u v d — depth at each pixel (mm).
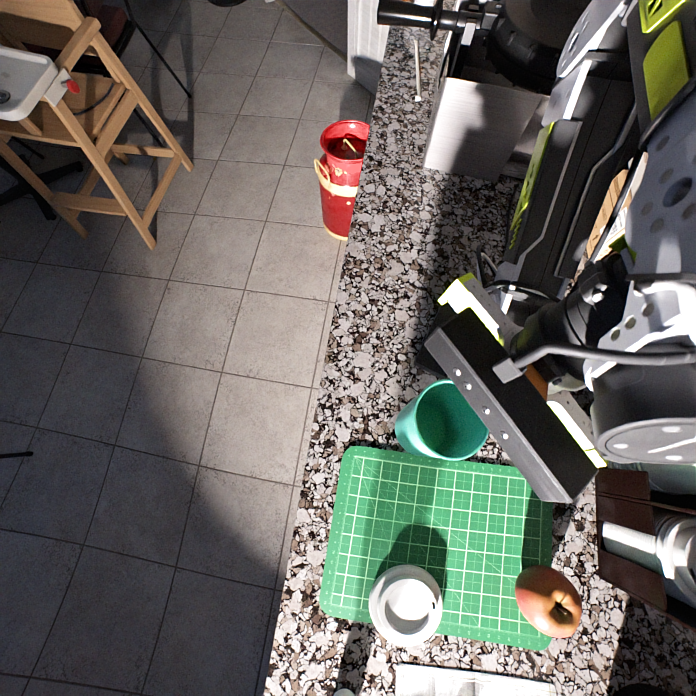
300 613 381
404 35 734
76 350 1434
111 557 1175
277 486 1267
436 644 371
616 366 154
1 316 1487
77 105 1180
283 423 1343
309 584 392
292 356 1429
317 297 1514
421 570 390
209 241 1610
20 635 1102
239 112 1910
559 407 242
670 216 130
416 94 665
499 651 368
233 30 2182
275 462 1295
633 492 364
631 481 370
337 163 1207
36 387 1379
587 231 288
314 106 1920
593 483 428
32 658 1082
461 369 191
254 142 1823
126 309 1497
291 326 1471
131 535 1200
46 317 1485
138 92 1272
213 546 1194
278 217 1651
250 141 1826
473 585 389
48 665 1076
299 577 395
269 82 1998
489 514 416
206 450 1306
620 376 150
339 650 369
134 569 1163
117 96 1205
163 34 2168
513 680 359
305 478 433
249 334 1459
